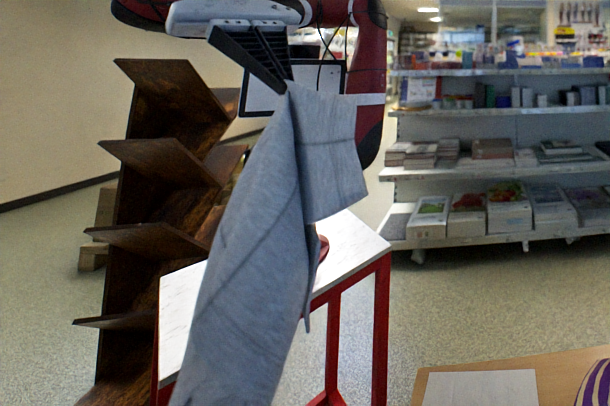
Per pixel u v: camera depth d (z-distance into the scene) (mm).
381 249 696
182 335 441
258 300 193
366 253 680
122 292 926
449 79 2145
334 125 260
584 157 1858
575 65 1998
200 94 1094
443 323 1152
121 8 336
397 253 1600
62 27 2115
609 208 1785
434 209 1696
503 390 342
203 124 1188
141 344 965
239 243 199
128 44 2584
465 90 2144
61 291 1177
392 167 1752
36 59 1964
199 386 191
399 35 9670
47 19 2027
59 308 1088
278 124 251
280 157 237
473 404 326
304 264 231
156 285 1005
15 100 1848
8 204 1776
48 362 868
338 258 659
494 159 1850
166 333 442
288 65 296
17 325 985
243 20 304
